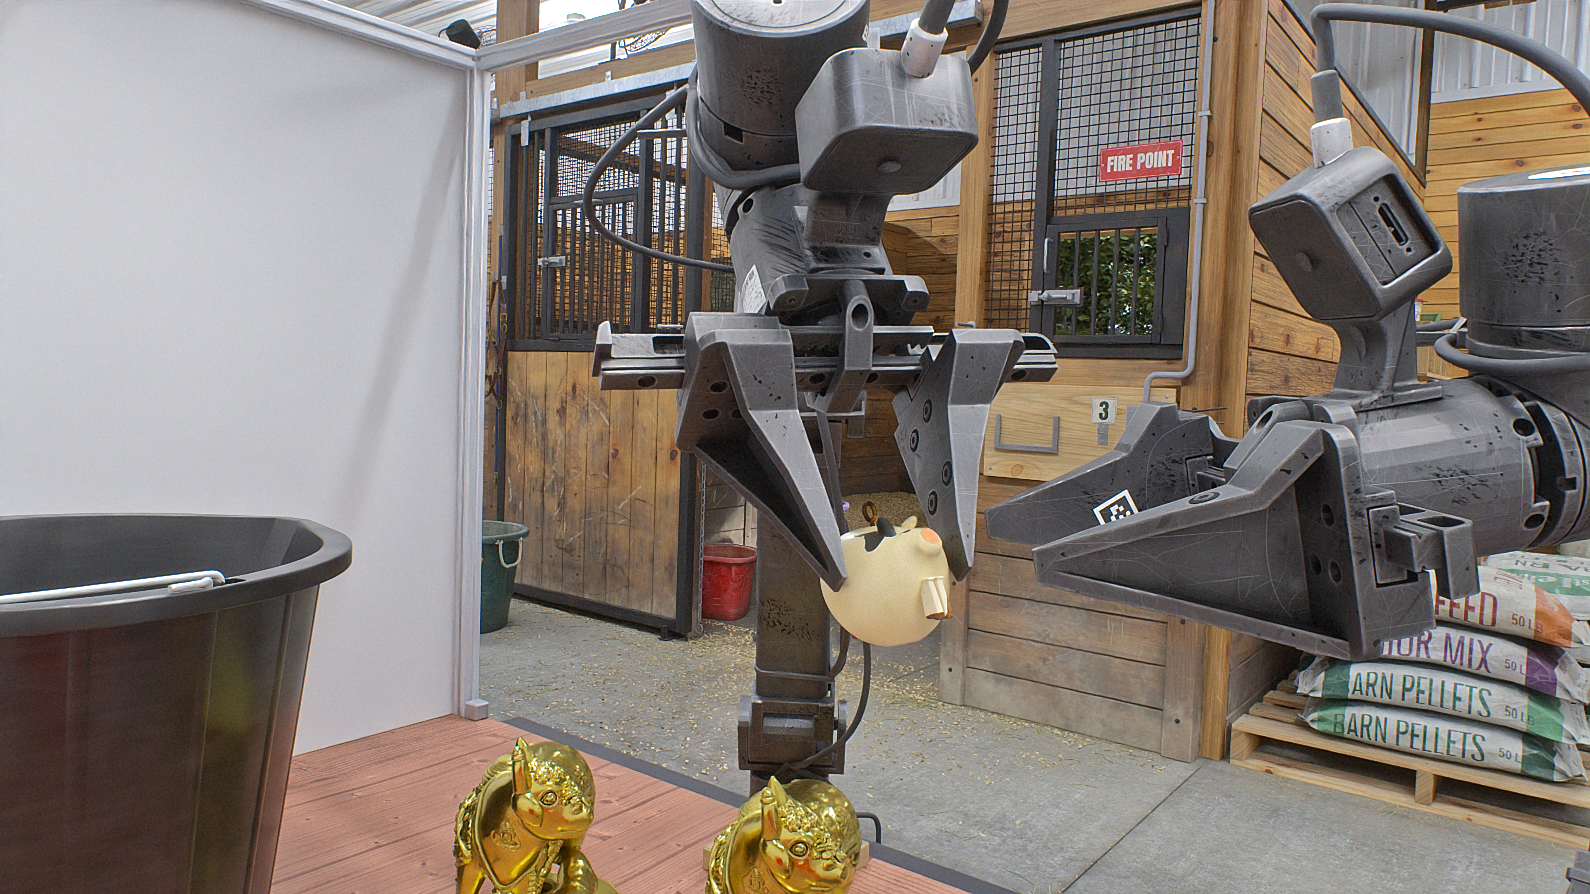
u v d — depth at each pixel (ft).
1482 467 0.985
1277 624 0.893
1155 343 10.189
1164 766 9.911
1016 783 9.351
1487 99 18.329
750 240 1.231
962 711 11.366
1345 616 0.868
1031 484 11.039
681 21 3.011
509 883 1.981
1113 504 1.216
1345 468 0.835
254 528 2.416
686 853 2.676
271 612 1.844
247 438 3.071
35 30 2.595
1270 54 10.014
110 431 2.782
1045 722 10.990
